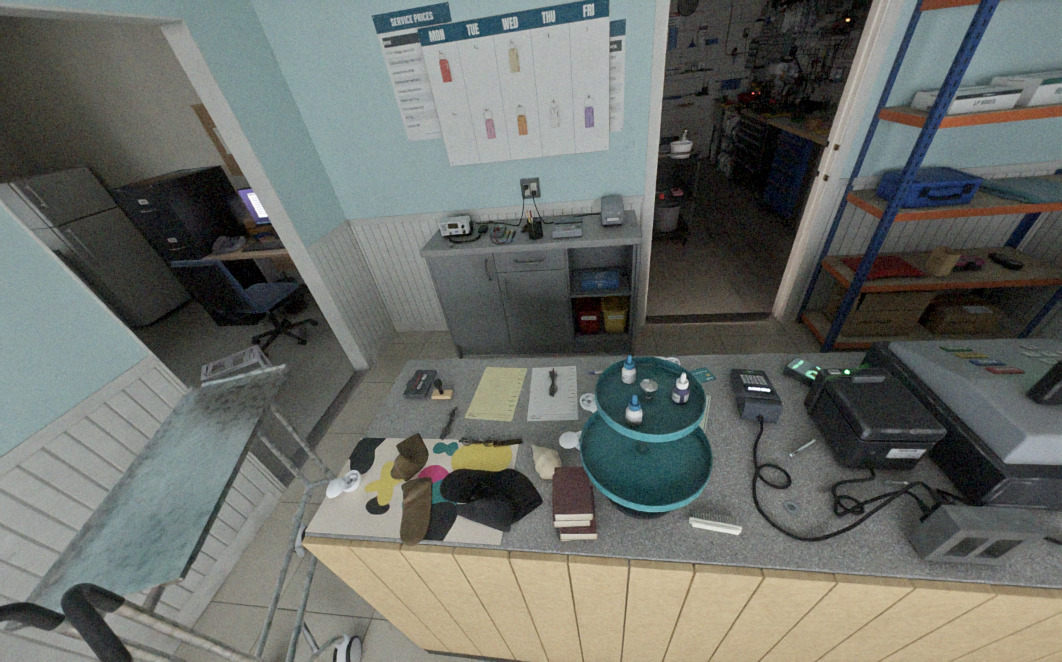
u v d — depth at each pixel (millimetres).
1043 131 1854
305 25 1920
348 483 881
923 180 1788
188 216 2983
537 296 2314
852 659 868
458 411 1053
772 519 724
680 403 634
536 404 1039
